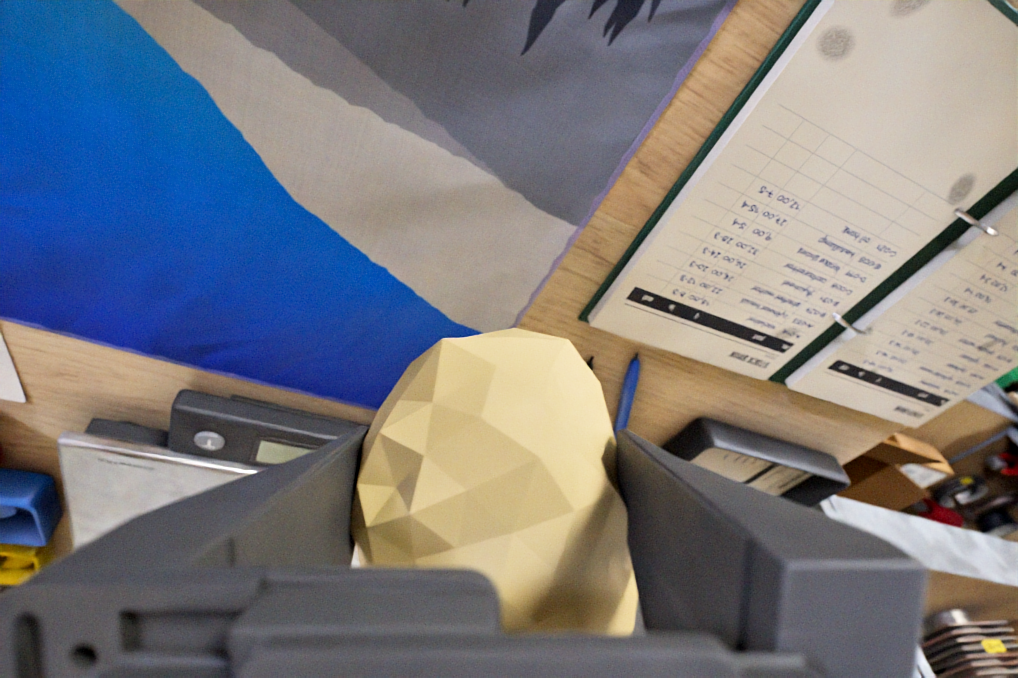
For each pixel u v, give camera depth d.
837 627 0.072
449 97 0.232
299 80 0.223
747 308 0.324
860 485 1.001
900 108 0.240
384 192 0.262
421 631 0.057
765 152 0.250
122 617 0.063
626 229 0.289
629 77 0.231
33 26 0.202
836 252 0.297
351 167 0.252
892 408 0.415
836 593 0.071
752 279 0.307
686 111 0.245
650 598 0.118
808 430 0.450
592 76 0.230
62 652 0.063
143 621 0.065
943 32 0.218
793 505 0.091
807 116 0.239
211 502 0.088
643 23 0.216
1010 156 0.261
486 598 0.063
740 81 0.237
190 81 0.220
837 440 0.465
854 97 0.234
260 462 0.379
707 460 0.458
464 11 0.209
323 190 0.259
